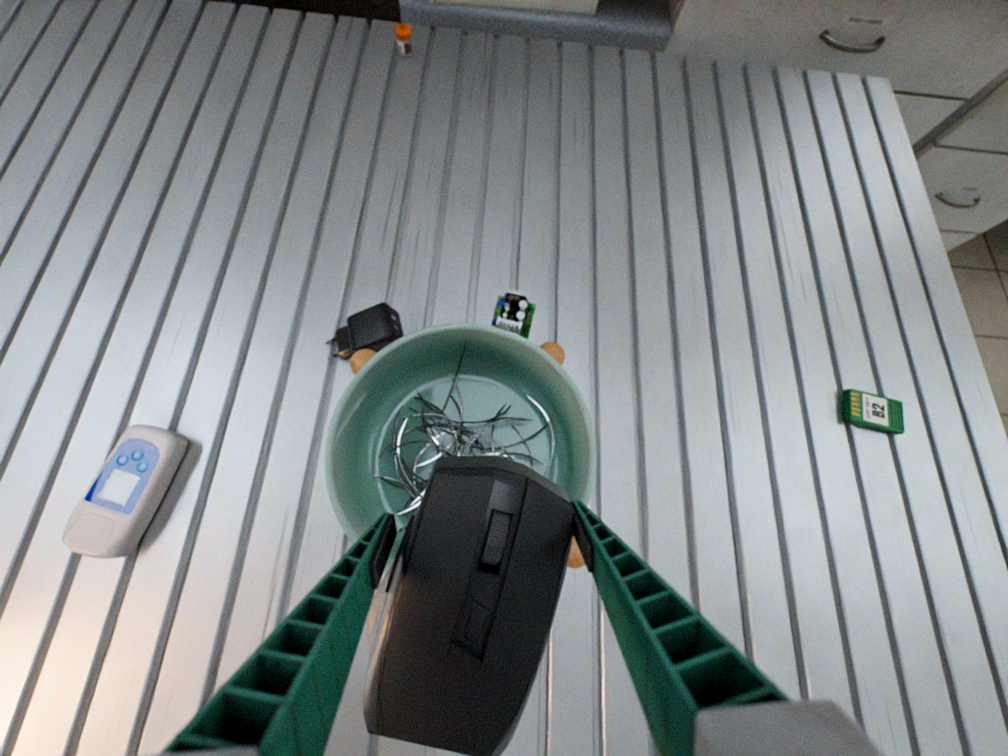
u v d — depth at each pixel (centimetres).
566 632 37.3
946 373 48.1
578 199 52.6
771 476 43.9
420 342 27.6
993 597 40.6
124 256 46.2
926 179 97.9
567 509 14.6
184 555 37.6
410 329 45.6
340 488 24.4
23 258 45.3
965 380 48.0
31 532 37.7
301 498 39.6
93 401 41.0
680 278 49.9
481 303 47.1
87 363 42.2
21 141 50.7
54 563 36.5
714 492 42.1
